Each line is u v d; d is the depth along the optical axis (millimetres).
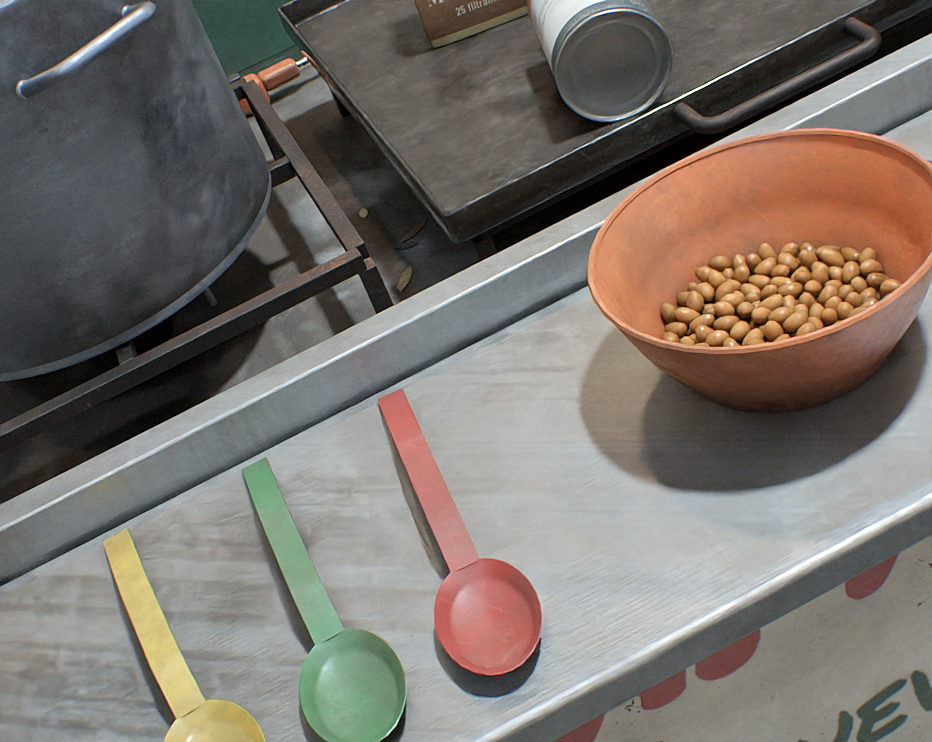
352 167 1149
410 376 709
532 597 553
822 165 637
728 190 654
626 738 912
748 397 576
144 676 603
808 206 648
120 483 682
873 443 568
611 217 634
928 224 587
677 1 999
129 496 688
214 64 926
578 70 880
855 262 622
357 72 1081
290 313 1015
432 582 589
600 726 896
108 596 649
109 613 640
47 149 816
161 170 866
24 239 838
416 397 687
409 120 995
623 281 630
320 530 636
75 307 871
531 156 904
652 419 621
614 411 633
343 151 1175
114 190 848
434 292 704
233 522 660
